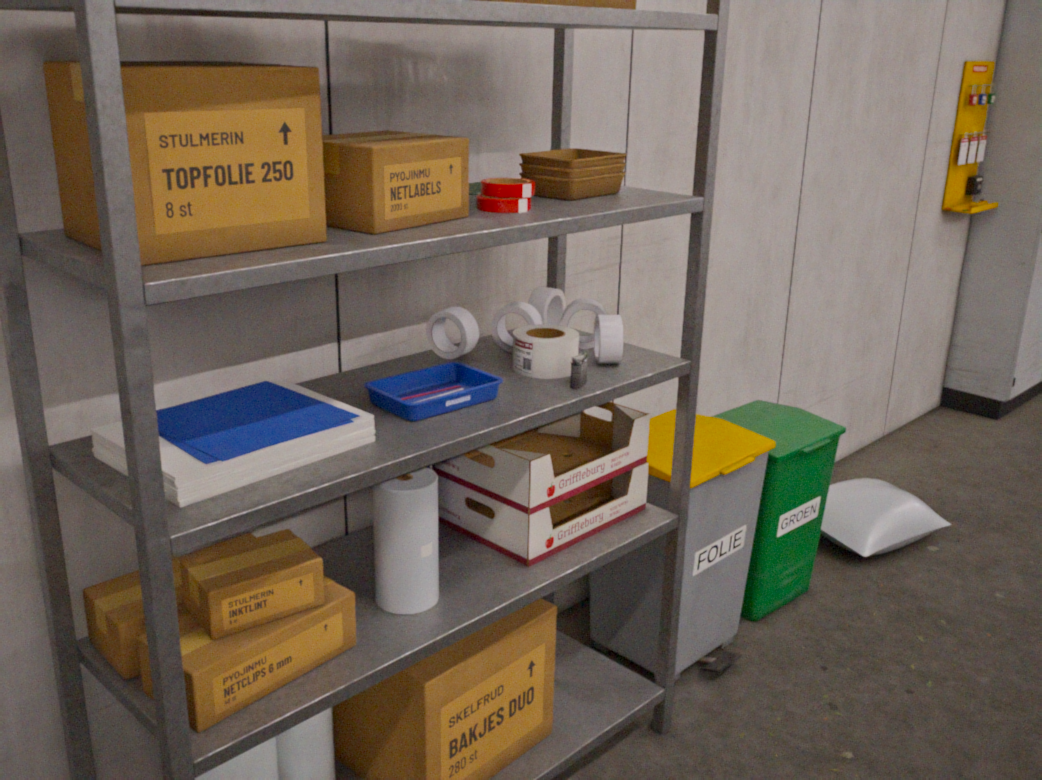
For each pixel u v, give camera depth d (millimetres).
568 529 2177
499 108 2412
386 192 1626
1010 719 2648
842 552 3504
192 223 1406
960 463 4281
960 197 4496
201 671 1559
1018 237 4540
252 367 2095
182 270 1357
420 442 1745
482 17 1569
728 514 2697
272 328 2107
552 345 2067
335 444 1677
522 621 2166
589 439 2447
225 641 1634
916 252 4334
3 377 1742
